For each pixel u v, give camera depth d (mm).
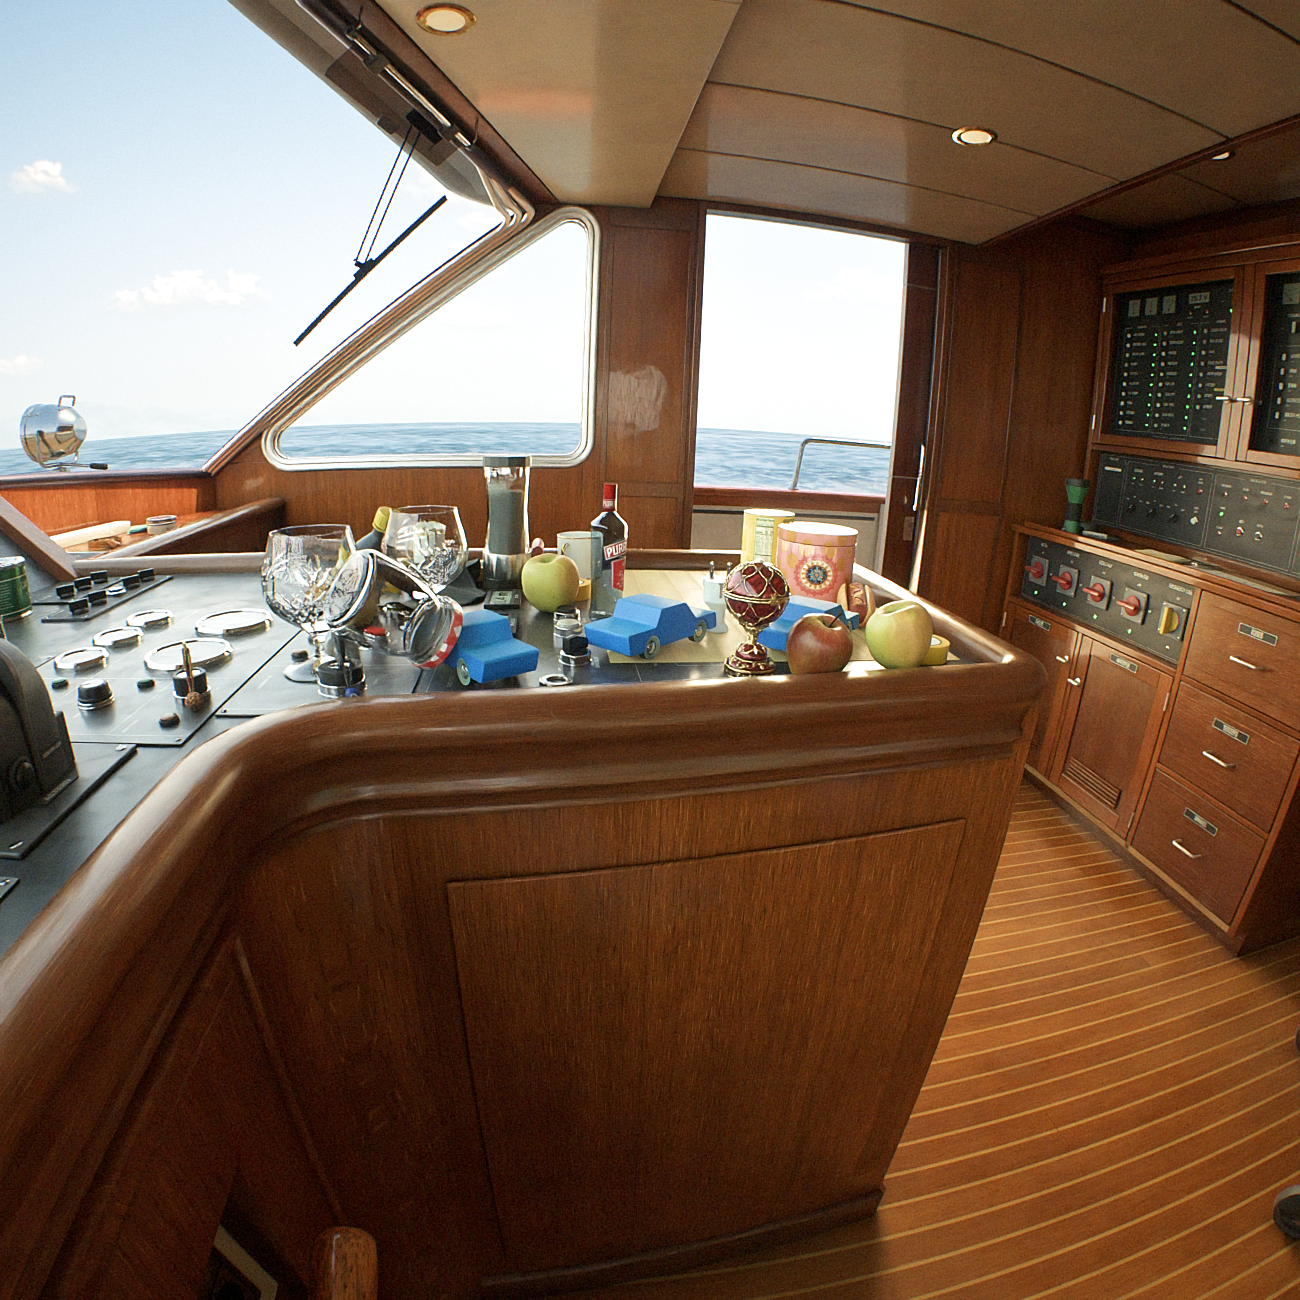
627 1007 650
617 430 2114
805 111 1318
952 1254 863
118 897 273
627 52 1064
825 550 923
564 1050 651
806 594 946
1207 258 1645
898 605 686
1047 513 2404
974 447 2286
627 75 1148
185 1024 323
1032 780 2398
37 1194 181
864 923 693
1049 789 2299
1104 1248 828
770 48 1078
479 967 593
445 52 1038
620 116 1324
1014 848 2004
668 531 2237
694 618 733
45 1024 202
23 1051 187
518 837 567
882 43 1018
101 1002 236
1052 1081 1178
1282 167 1278
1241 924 1397
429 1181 679
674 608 701
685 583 1026
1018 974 1485
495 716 513
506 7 911
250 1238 380
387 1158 629
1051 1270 810
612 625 685
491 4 900
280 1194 403
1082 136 1214
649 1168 754
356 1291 258
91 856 296
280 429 1962
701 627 752
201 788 373
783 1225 882
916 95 1186
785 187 1769
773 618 638
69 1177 204
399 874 551
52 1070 196
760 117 1366
